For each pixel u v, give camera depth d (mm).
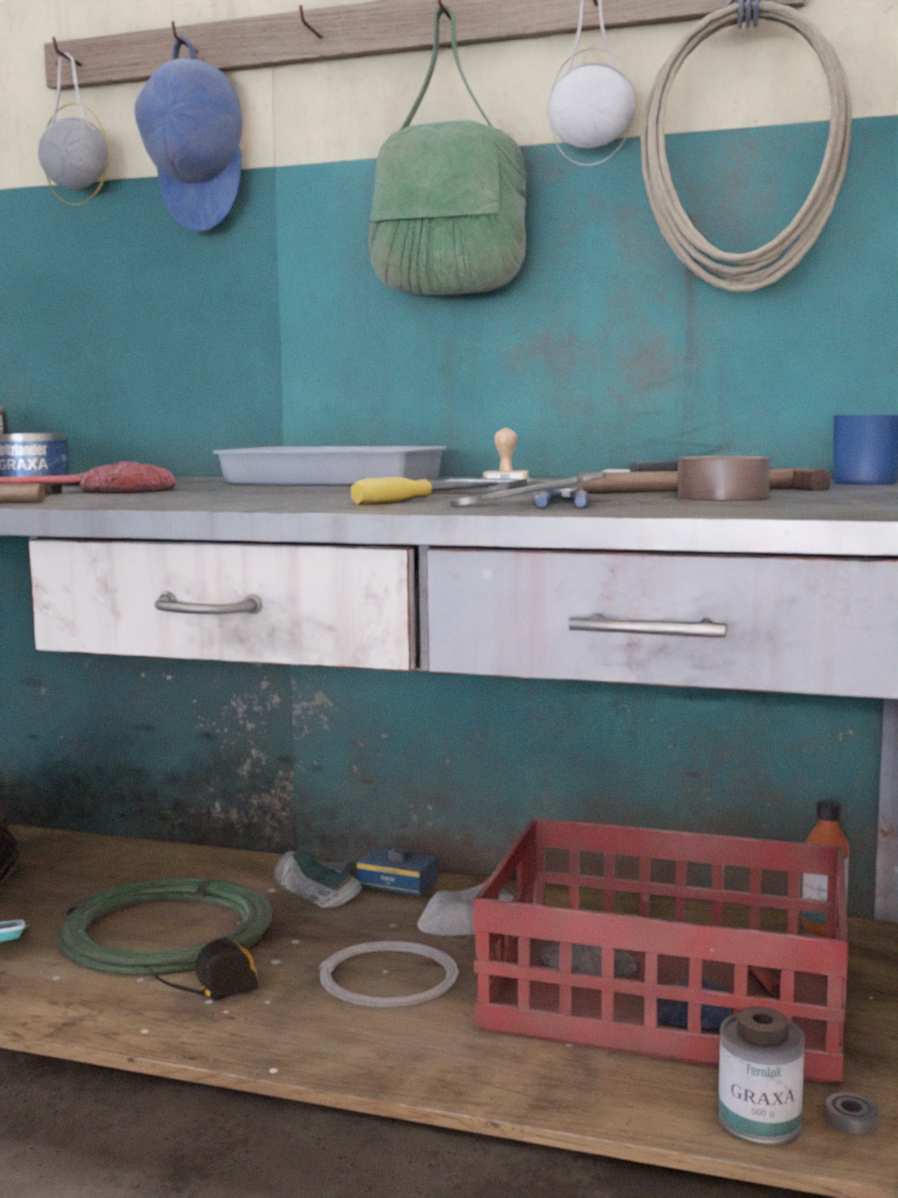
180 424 1984
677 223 1604
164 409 1989
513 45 1727
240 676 2020
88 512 1250
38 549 1285
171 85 1766
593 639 1111
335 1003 1490
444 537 1133
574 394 1775
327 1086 1305
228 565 1217
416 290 1735
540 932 1369
